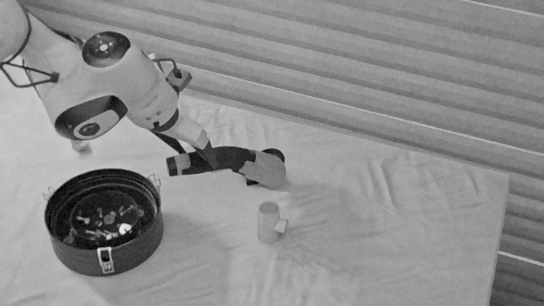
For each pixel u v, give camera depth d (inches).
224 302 51.64
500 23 61.48
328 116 74.01
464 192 60.13
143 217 56.77
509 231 74.92
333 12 66.68
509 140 68.43
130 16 75.71
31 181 60.06
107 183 57.58
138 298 51.74
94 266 52.10
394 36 65.93
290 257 54.74
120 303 51.40
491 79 65.09
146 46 77.50
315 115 74.55
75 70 43.05
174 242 55.58
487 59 64.08
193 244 55.48
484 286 53.12
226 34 72.84
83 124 43.59
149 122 47.04
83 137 44.60
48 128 64.95
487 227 57.35
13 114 66.26
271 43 71.59
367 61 68.85
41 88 44.74
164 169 61.41
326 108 73.56
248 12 70.33
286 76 73.23
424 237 56.46
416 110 70.10
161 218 54.92
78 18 78.87
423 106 69.64
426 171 61.87
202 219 57.36
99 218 57.15
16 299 51.47
